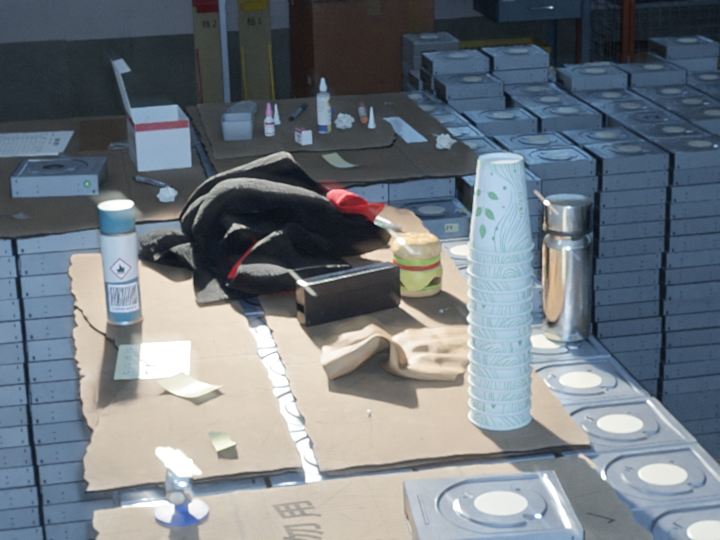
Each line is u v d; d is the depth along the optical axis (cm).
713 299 394.2
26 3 764.7
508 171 184.6
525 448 188.4
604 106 430.5
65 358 294.2
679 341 394.8
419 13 554.9
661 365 397.9
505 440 190.7
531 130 419.2
